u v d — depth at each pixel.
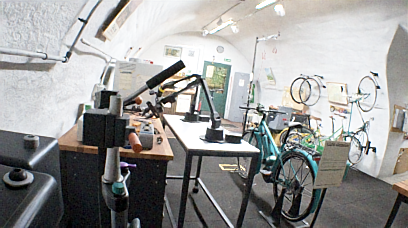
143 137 1.324
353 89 4.347
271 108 6.979
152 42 7.314
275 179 2.424
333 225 2.088
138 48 5.308
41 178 0.063
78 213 1.246
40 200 0.054
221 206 2.422
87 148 1.182
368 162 3.983
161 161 1.319
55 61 0.968
